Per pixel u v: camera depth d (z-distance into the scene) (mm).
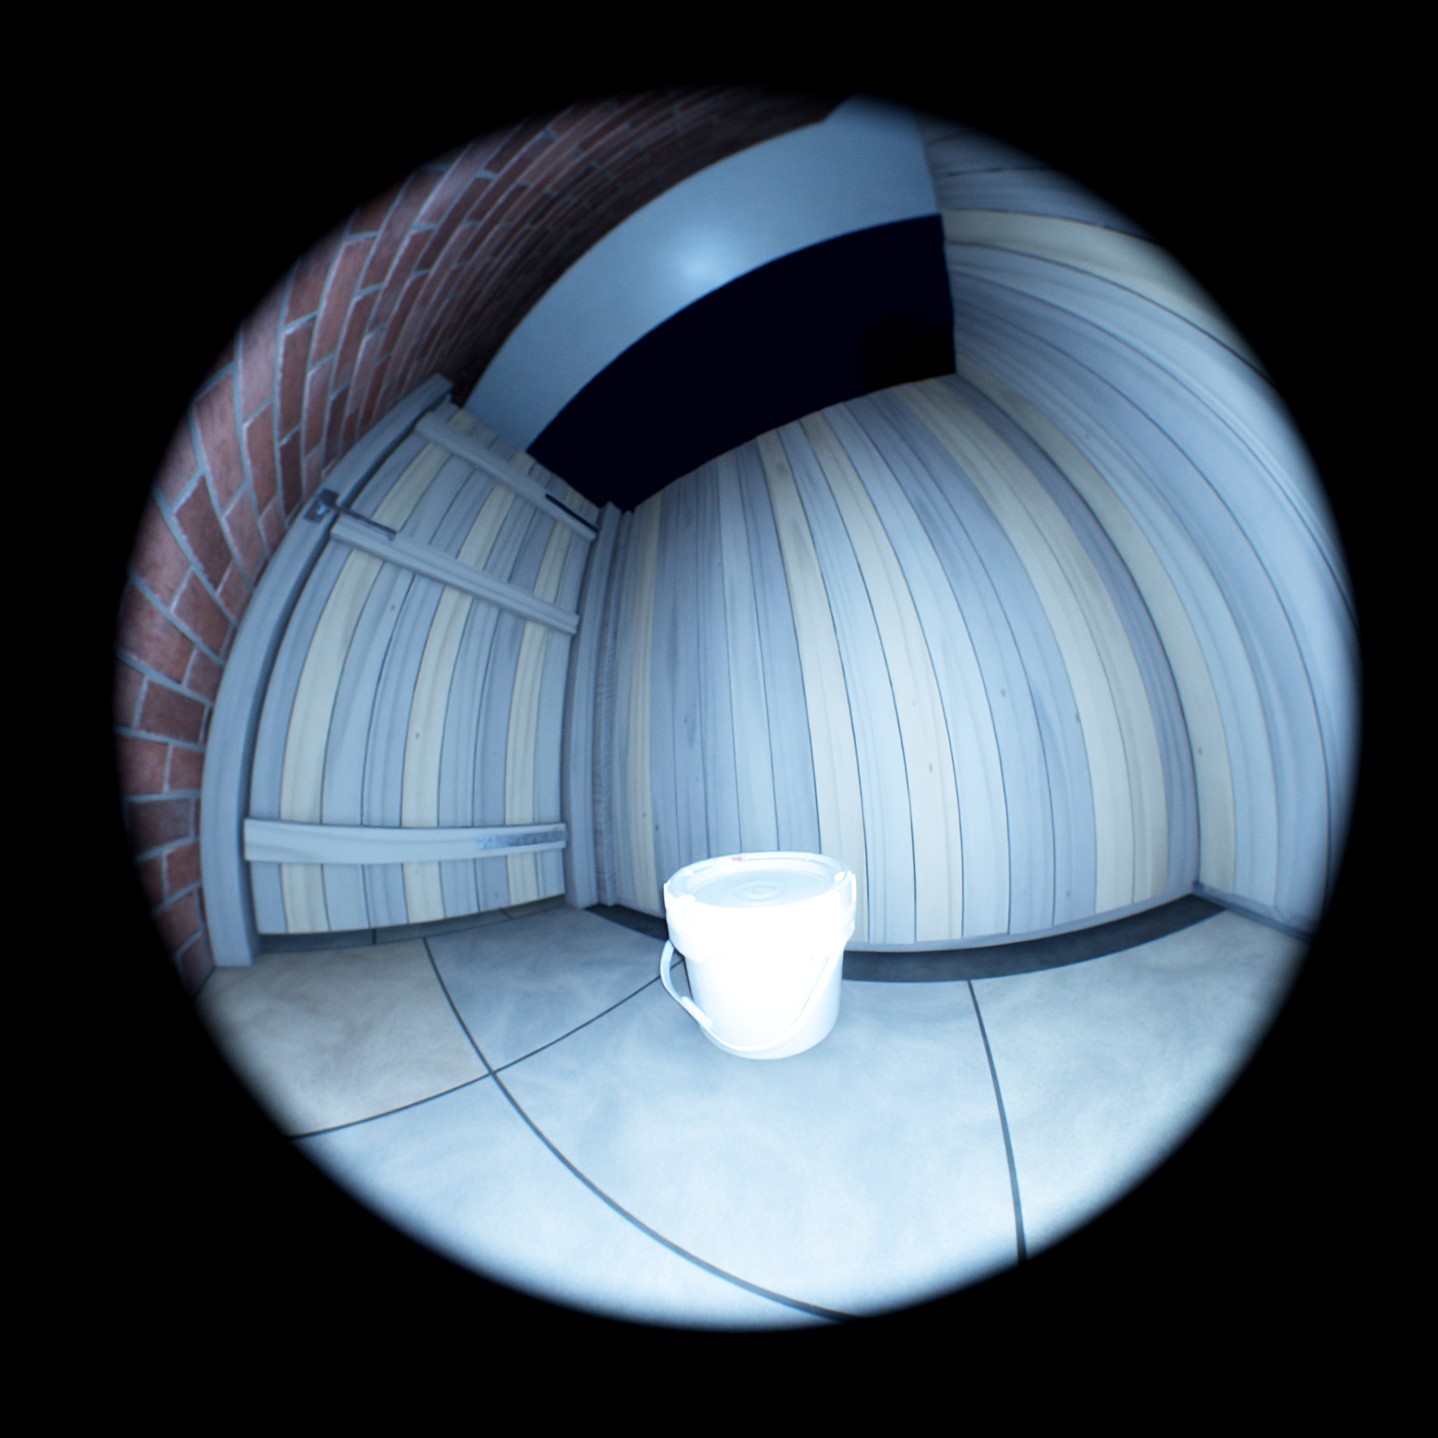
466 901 528
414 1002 206
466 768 635
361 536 362
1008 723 456
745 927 294
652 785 855
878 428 713
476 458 638
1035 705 431
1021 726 441
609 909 807
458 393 721
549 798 855
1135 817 270
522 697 835
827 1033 286
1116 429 190
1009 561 488
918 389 658
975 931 394
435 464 533
